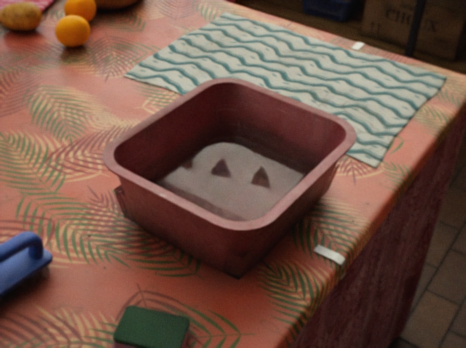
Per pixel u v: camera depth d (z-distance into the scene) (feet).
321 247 3.677
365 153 4.407
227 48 5.516
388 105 4.905
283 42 5.646
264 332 3.204
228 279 3.468
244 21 5.937
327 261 3.602
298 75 5.205
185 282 3.439
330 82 5.139
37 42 5.467
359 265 4.021
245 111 4.238
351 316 4.419
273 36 5.728
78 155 4.266
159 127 3.857
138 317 3.110
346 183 4.151
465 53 11.084
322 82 5.134
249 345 3.139
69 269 3.477
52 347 3.084
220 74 5.167
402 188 4.201
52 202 3.893
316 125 3.973
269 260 3.590
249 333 3.195
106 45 5.476
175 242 3.592
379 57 5.497
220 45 5.554
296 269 3.545
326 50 5.559
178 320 3.106
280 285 3.450
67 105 4.729
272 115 4.130
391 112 4.828
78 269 3.480
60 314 3.239
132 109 4.723
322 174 3.486
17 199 3.901
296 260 3.599
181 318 3.116
